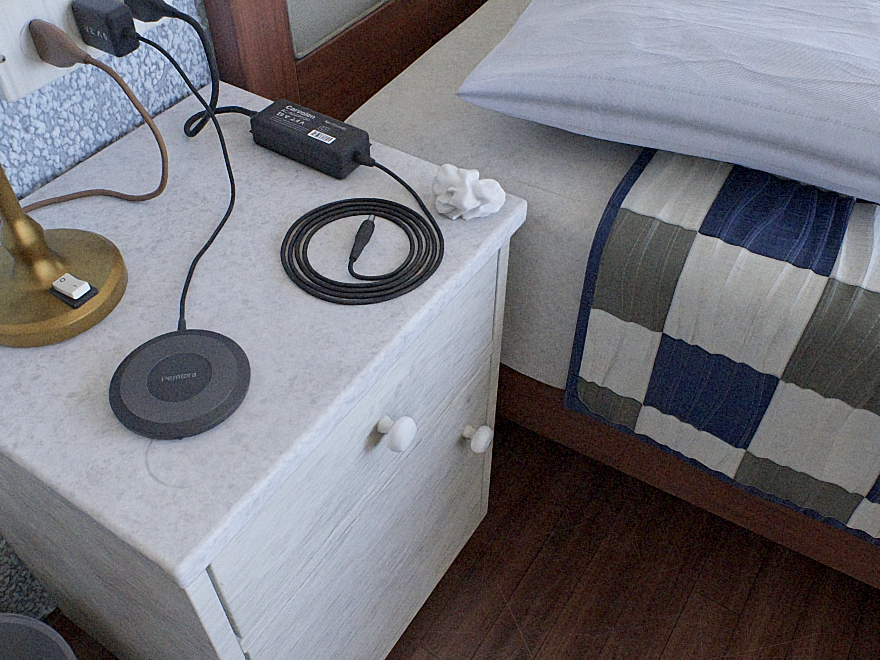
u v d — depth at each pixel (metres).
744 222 0.691
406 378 0.660
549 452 1.216
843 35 0.638
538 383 0.924
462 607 1.053
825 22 0.647
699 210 0.701
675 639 1.024
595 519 1.140
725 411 0.764
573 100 0.697
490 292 0.744
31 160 0.710
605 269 0.729
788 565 1.092
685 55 0.657
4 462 0.576
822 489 0.763
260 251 0.651
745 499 0.869
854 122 0.623
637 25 0.677
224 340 0.572
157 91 0.796
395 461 0.715
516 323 0.858
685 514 1.145
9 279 0.593
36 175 0.719
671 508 1.152
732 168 0.740
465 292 0.692
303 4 0.861
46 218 0.680
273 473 0.512
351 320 0.599
